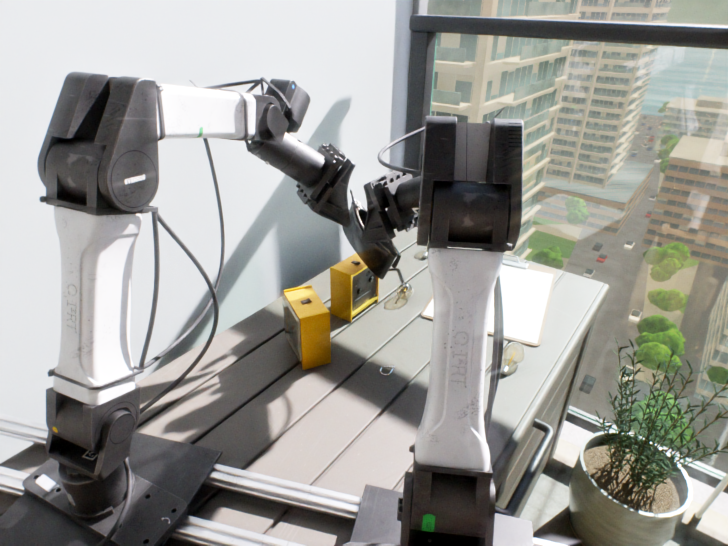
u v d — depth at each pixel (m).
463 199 0.434
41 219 0.689
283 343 0.877
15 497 0.601
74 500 0.528
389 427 0.709
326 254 1.271
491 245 0.428
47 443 0.529
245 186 0.976
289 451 0.669
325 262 1.278
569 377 1.113
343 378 0.799
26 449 0.665
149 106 0.458
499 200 0.431
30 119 0.641
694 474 1.204
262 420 0.717
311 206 0.769
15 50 0.605
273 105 0.652
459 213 0.432
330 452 0.669
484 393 0.774
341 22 1.053
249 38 0.877
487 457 0.429
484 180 0.485
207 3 0.791
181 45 0.777
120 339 0.512
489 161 0.468
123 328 0.513
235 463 0.650
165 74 0.771
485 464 0.427
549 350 0.872
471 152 0.481
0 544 0.523
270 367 0.819
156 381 0.785
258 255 1.066
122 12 0.692
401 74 1.296
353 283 0.909
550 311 0.981
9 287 0.682
